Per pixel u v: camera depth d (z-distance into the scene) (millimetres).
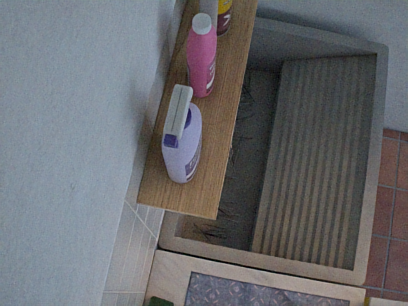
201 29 755
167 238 1413
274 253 1552
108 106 582
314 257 1476
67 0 382
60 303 527
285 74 1759
